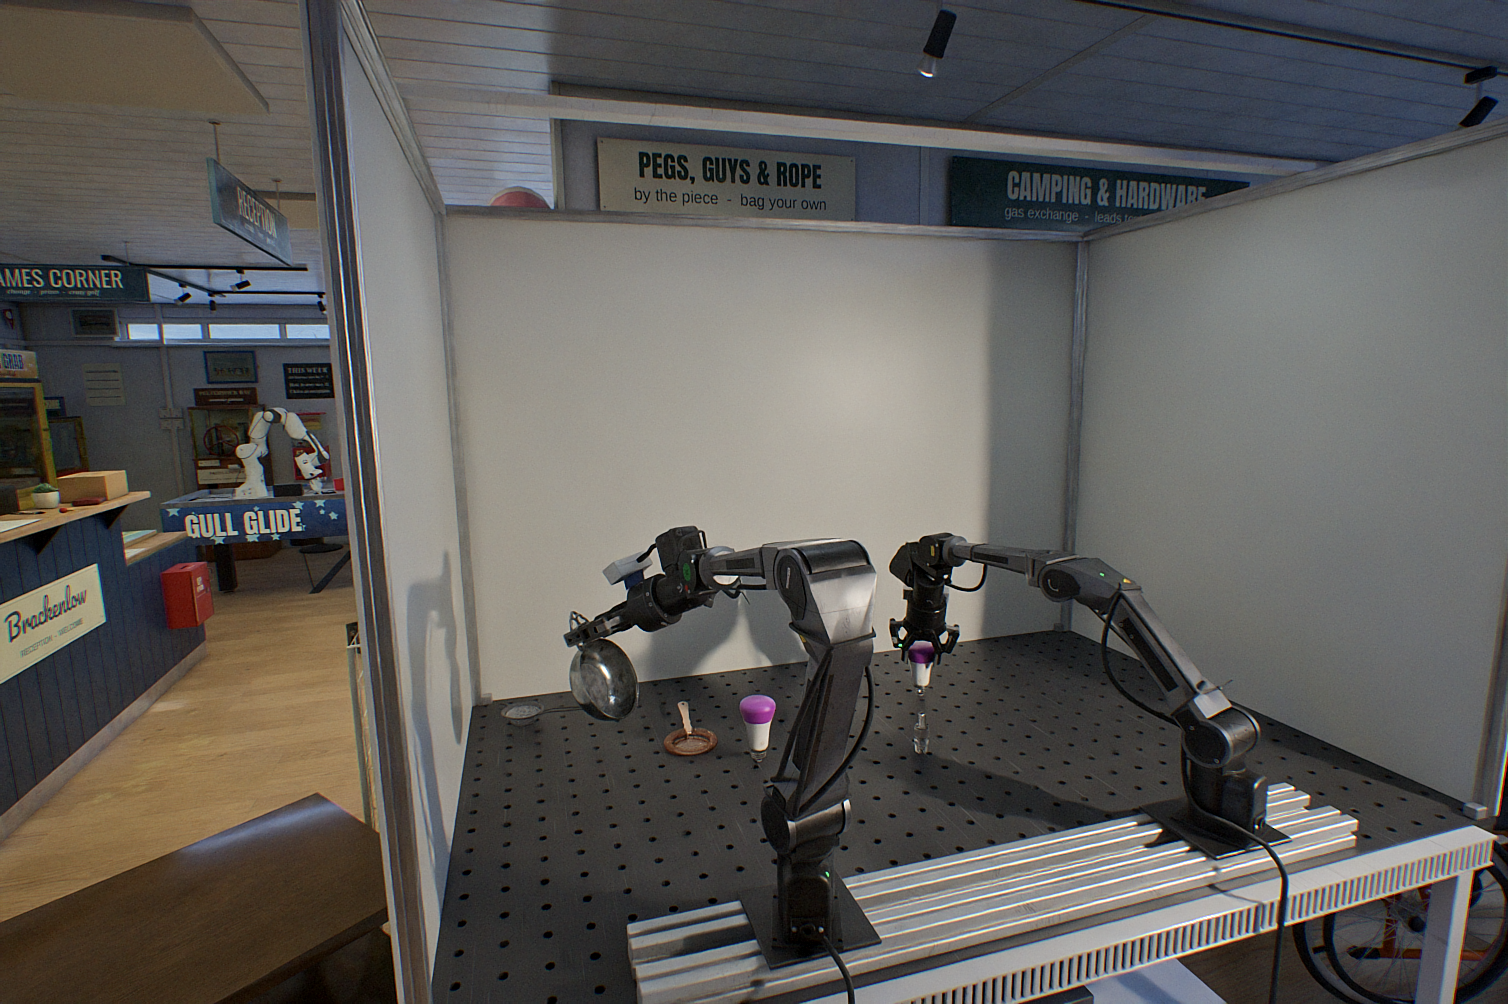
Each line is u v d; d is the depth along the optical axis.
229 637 4.755
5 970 1.409
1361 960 1.784
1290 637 1.390
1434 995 1.151
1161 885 0.944
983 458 1.841
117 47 1.747
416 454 0.987
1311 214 1.305
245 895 1.619
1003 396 1.832
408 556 0.870
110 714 3.328
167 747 3.275
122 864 2.455
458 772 1.234
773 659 1.759
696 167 2.242
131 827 2.667
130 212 3.467
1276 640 1.417
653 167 2.205
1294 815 1.046
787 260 1.635
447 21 1.741
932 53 1.568
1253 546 1.452
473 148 2.668
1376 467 1.230
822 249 1.653
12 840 2.595
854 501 1.760
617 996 0.809
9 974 1.399
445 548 1.258
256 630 4.887
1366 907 2.149
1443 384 1.132
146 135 2.449
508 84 2.112
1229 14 1.757
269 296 6.580
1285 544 1.389
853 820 1.130
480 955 0.871
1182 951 0.913
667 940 0.836
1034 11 1.745
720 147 2.255
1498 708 1.073
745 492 1.682
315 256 4.706
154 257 4.606
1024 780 1.233
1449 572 1.139
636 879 1.003
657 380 1.593
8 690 2.665
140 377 6.918
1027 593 1.933
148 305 6.850
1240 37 1.891
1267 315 1.395
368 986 1.727
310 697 3.795
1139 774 1.243
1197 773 1.008
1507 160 1.040
